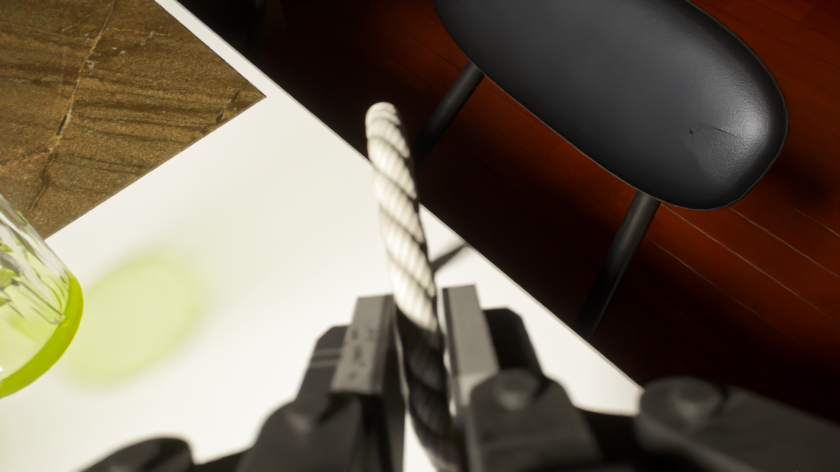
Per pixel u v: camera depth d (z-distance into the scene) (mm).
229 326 254
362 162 298
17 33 365
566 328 245
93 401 239
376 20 1440
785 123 339
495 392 72
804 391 916
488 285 257
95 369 247
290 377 240
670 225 1088
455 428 81
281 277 265
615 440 69
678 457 61
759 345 959
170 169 302
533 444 62
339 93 1315
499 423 66
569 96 423
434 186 1165
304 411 70
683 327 982
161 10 369
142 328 255
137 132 315
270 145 307
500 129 1233
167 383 242
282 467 63
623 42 390
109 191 294
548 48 427
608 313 1003
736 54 349
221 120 316
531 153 1195
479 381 75
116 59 347
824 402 906
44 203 293
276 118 317
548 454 60
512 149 1203
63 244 281
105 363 248
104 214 289
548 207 1123
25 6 379
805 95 1237
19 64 349
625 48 390
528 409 68
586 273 1045
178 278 268
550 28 424
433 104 1282
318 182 292
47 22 369
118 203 292
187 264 271
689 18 366
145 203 291
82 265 274
